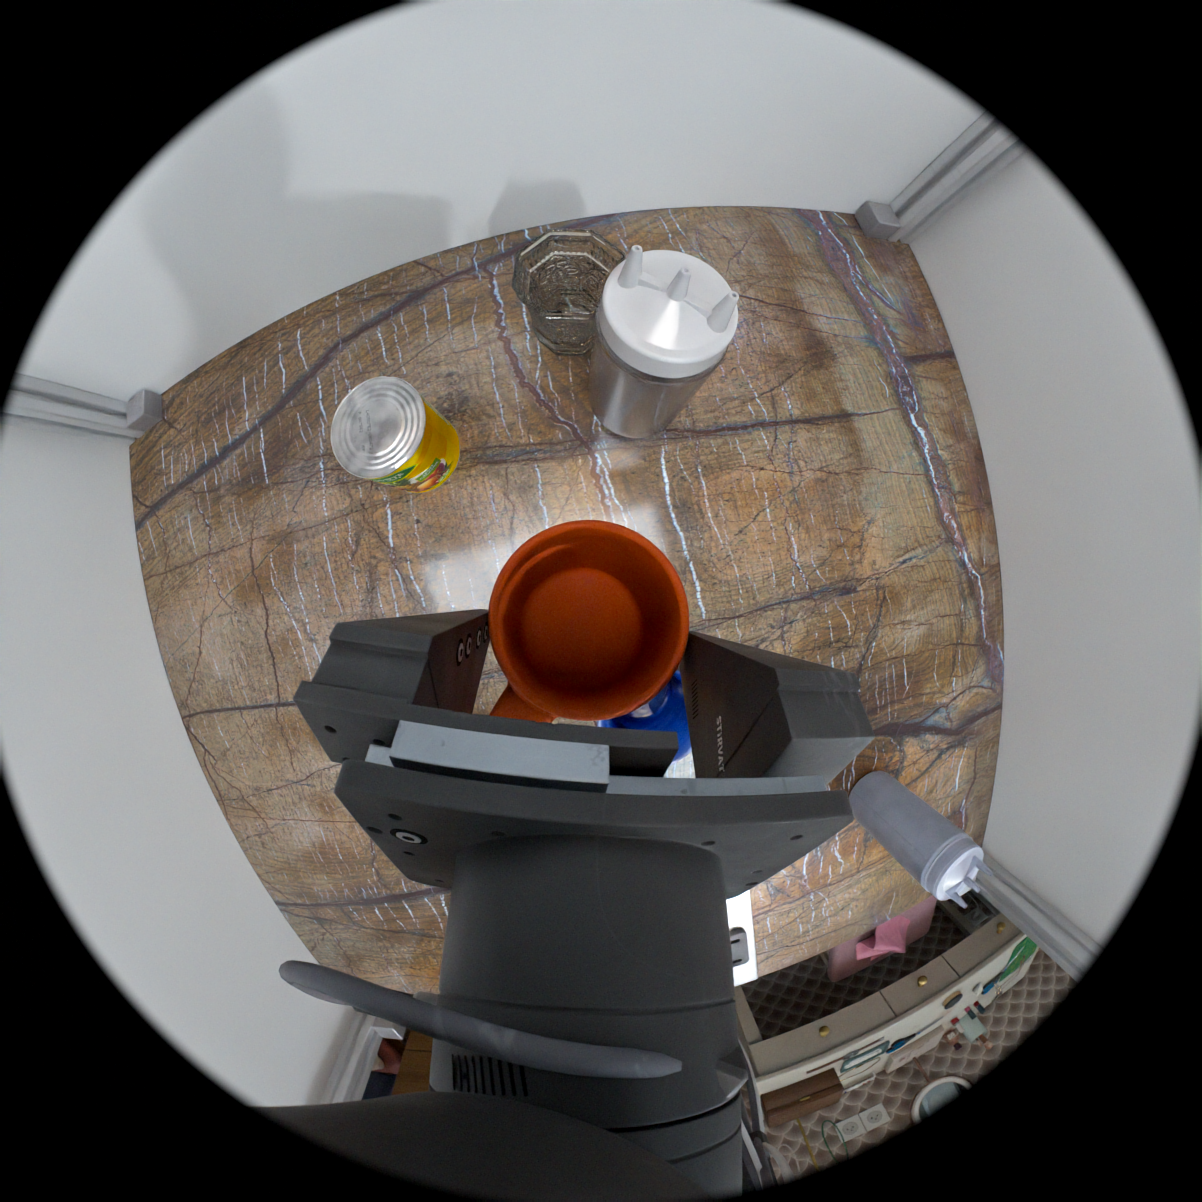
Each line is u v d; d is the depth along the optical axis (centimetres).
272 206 20.5
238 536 38.0
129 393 30.9
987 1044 54.3
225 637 39.0
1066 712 32.6
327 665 8.9
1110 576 25.2
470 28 11.4
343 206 24.5
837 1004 106.9
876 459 40.2
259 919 38.4
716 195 34.4
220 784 40.7
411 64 13.1
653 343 21.5
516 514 39.3
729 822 7.2
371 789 6.7
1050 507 32.1
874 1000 76.2
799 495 40.2
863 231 36.9
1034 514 34.8
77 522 27.1
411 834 7.9
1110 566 25.0
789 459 39.8
